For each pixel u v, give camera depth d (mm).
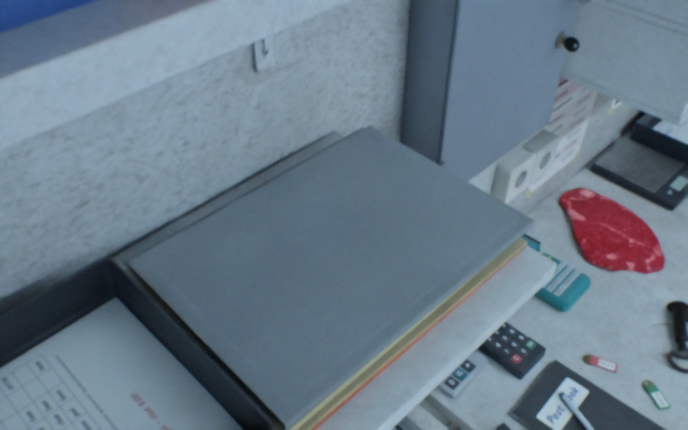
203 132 658
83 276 578
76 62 180
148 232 673
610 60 1065
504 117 961
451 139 878
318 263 590
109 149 588
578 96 1333
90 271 581
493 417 1093
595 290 1297
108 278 595
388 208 644
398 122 905
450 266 586
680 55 979
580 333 1219
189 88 618
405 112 892
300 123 758
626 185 1517
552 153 1291
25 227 567
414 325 554
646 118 1661
